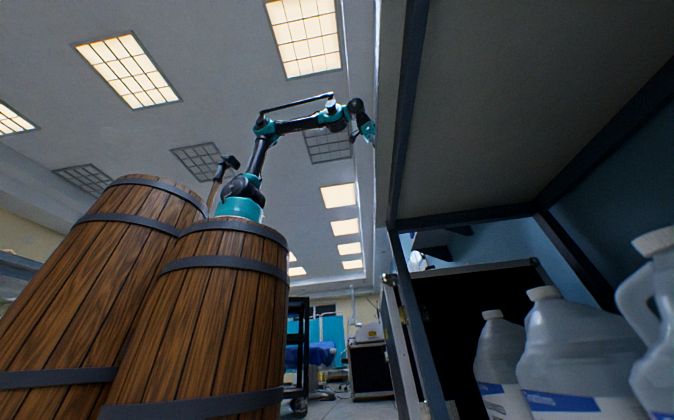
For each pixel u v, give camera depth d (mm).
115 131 2540
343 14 1688
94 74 2064
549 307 359
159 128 2547
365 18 1716
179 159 2890
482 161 682
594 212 712
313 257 5765
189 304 474
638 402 248
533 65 463
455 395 649
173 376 401
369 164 2968
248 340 481
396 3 369
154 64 2006
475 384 657
